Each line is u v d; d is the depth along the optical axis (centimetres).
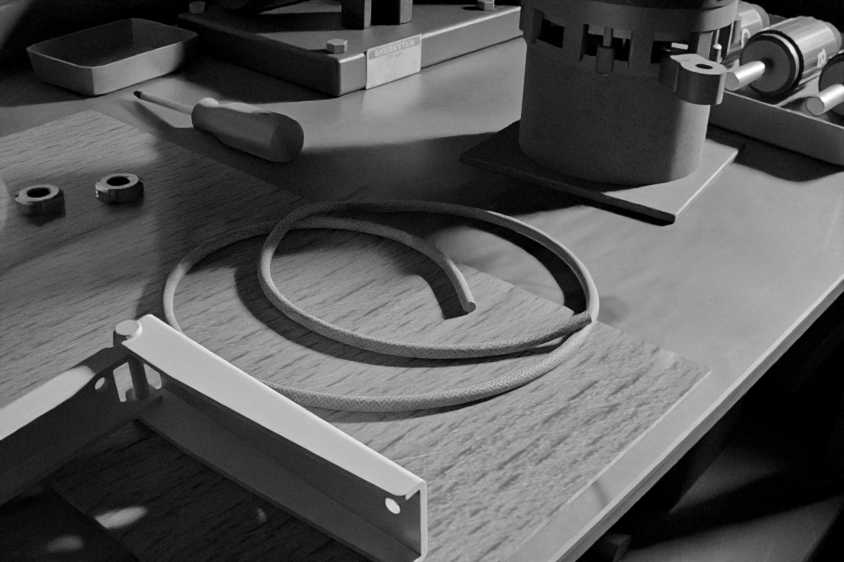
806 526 92.3
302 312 47.3
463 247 55.4
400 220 57.9
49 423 38.0
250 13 82.6
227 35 79.2
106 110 71.3
